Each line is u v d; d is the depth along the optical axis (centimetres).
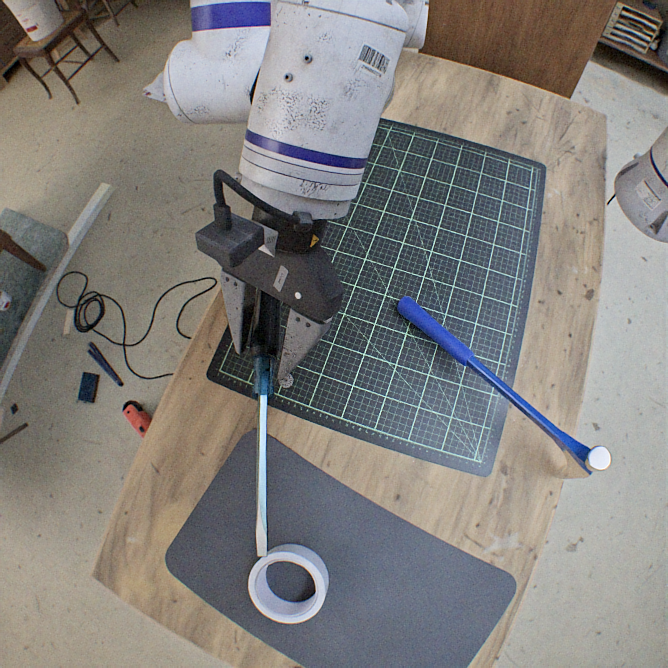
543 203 67.9
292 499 48.0
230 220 25.1
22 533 95.7
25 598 84.7
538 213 66.6
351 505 47.7
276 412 53.2
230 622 40.4
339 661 38.2
